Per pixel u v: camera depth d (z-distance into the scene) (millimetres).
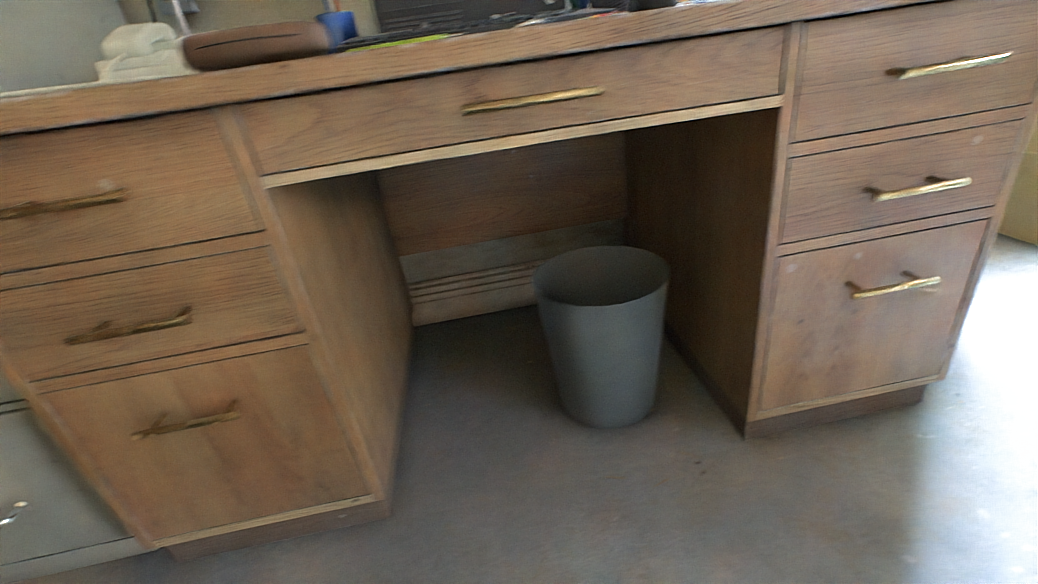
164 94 496
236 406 707
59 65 862
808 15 558
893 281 791
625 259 1064
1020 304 1218
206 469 749
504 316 1498
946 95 660
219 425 717
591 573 744
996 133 698
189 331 645
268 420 726
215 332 651
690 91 605
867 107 650
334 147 571
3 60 758
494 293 1505
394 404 1020
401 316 1263
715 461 903
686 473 888
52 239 568
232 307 639
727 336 905
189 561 855
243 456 748
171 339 646
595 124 606
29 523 814
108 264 590
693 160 911
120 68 660
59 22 880
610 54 572
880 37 611
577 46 535
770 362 829
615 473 909
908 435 899
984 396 962
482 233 1345
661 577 724
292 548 851
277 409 720
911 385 910
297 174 578
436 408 1145
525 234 1366
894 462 851
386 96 555
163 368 663
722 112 623
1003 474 806
